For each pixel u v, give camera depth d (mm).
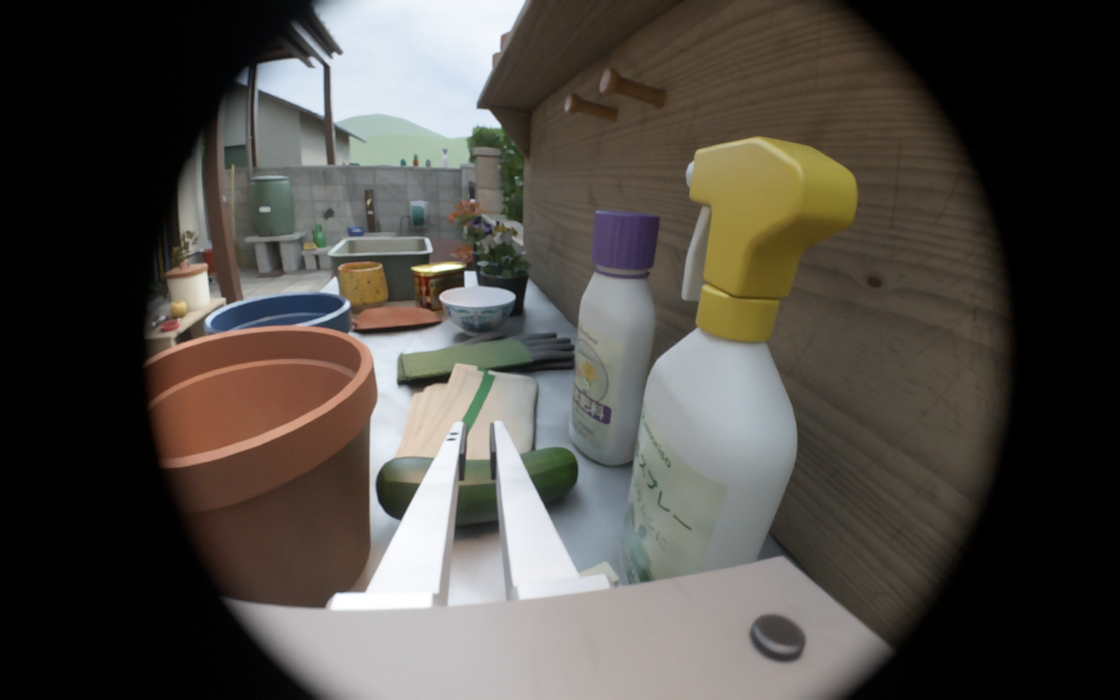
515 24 425
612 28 405
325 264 4449
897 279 182
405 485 237
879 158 183
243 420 236
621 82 350
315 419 153
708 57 301
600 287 304
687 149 344
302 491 158
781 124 242
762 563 53
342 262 694
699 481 152
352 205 4676
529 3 356
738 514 150
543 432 386
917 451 176
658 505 179
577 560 252
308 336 243
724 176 149
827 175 110
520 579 68
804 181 108
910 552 176
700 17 302
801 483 250
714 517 152
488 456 324
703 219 178
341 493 184
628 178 459
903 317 181
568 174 669
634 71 421
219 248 1995
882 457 195
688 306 363
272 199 3911
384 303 693
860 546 206
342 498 186
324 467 166
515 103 839
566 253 710
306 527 167
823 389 231
